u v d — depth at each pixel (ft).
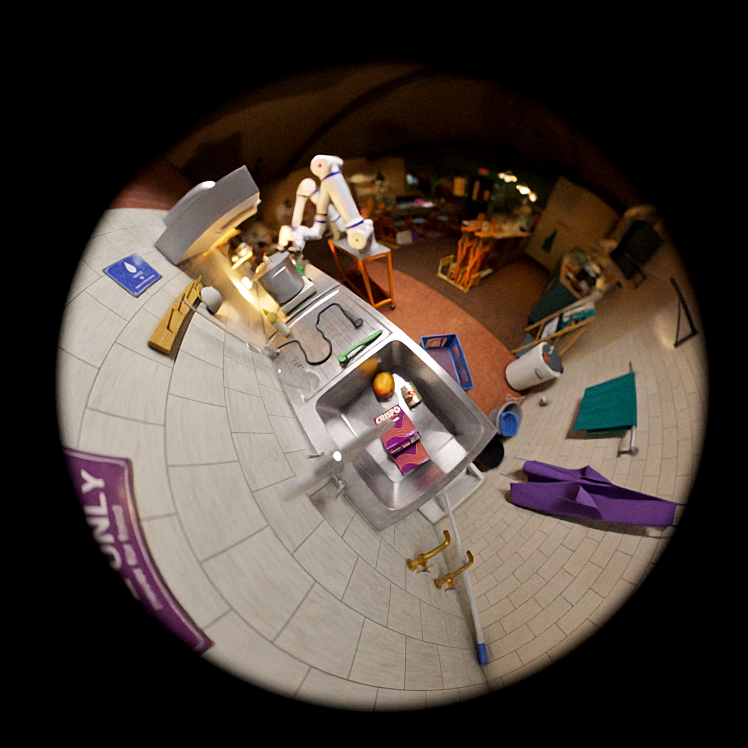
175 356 0.397
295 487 0.435
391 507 1.330
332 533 0.791
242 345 1.415
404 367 2.625
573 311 1.872
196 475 0.288
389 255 3.376
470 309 5.457
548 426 2.102
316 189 1.768
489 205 7.019
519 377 3.576
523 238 4.188
